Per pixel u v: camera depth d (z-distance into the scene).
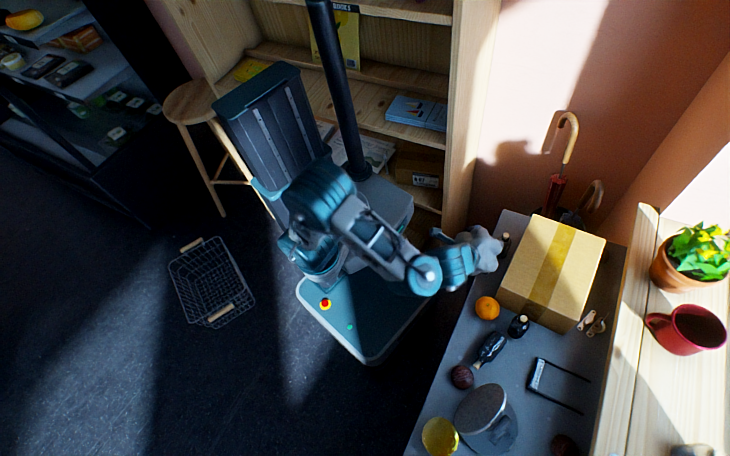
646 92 0.998
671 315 0.686
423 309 1.500
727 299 0.764
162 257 2.093
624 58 0.958
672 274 0.724
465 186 1.481
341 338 1.447
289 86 0.856
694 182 0.781
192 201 2.313
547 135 1.256
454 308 1.714
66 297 2.019
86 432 1.604
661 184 0.960
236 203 2.257
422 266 0.585
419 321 1.590
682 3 0.817
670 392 0.684
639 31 0.896
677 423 0.656
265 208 2.205
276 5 1.348
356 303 1.521
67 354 1.825
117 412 1.636
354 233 0.584
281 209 1.072
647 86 0.985
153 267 2.061
